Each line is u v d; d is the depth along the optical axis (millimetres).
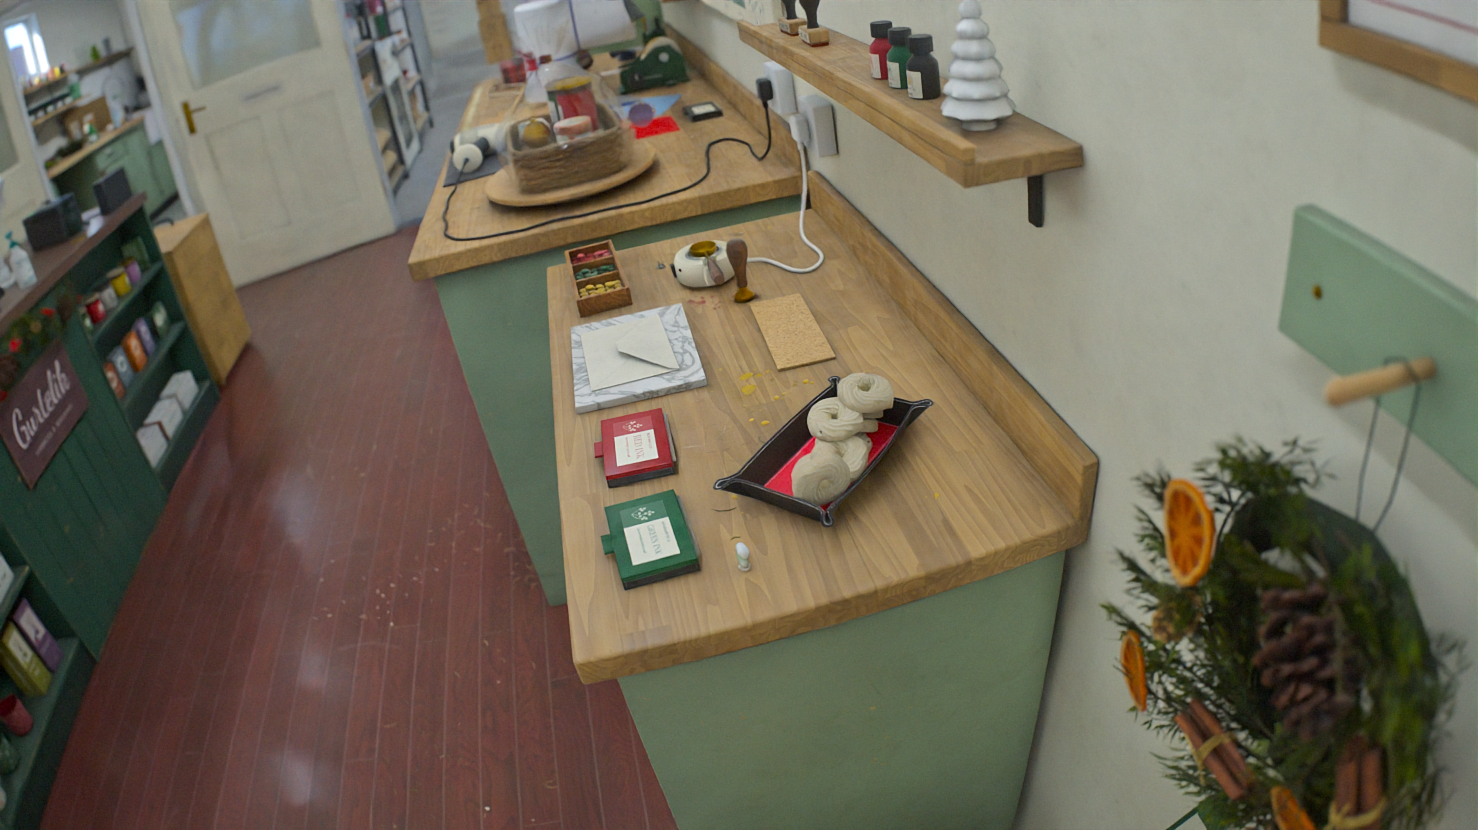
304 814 1432
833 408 894
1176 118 517
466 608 1966
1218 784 452
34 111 5052
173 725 1645
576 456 991
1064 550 796
